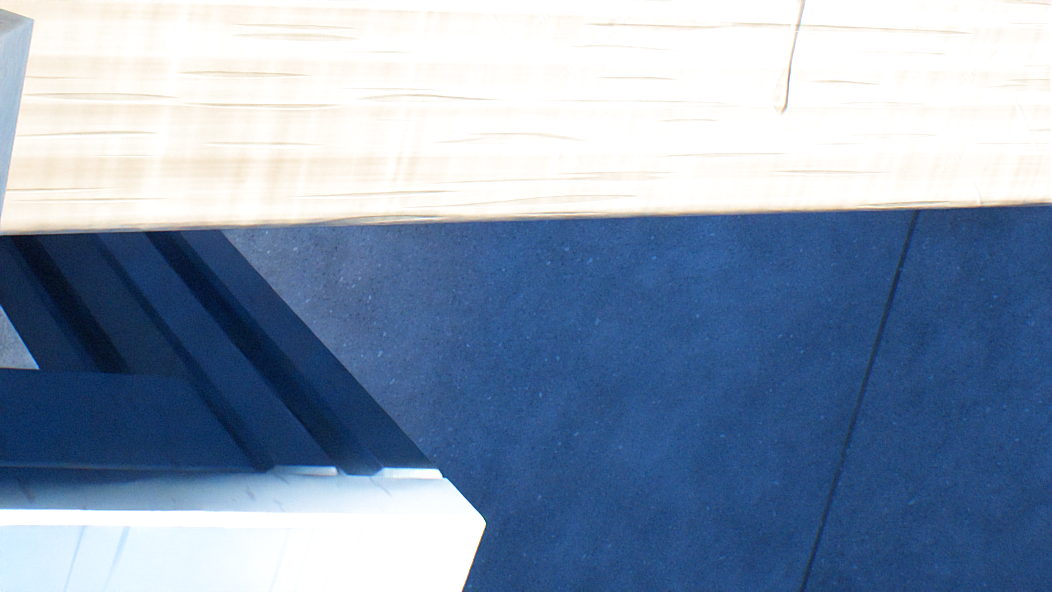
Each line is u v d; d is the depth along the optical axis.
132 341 0.379
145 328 0.374
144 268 0.395
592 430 1.287
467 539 0.327
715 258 1.285
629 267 1.250
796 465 1.402
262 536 0.305
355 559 0.316
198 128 0.176
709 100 0.206
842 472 1.432
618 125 0.201
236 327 0.389
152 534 0.294
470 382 1.219
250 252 1.102
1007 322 1.461
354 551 0.315
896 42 0.216
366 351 1.169
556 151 0.198
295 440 0.336
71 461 0.306
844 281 1.354
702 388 1.324
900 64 0.218
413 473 0.338
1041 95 0.231
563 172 0.199
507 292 1.207
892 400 1.429
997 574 1.575
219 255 0.416
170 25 0.171
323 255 1.127
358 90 0.183
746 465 1.375
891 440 1.446
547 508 1.294
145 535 0.293
